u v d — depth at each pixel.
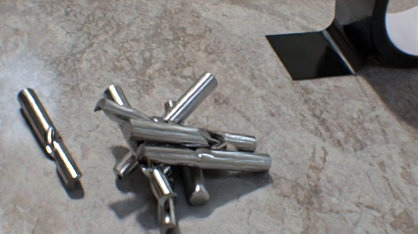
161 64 0.486
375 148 0.448
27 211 0.382
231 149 0.434
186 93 0.421
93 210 0.388
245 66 0.495
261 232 0.389
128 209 0.391
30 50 0.482
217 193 0.407
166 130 0.388
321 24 0.543
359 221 0.403
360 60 0.503
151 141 0.386
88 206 0.389
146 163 0.394
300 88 0.484
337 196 0.415
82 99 0.452
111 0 0.536
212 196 0.404
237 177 0.417
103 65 0.479
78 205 0.389
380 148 0.449
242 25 0.531
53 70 0.470
